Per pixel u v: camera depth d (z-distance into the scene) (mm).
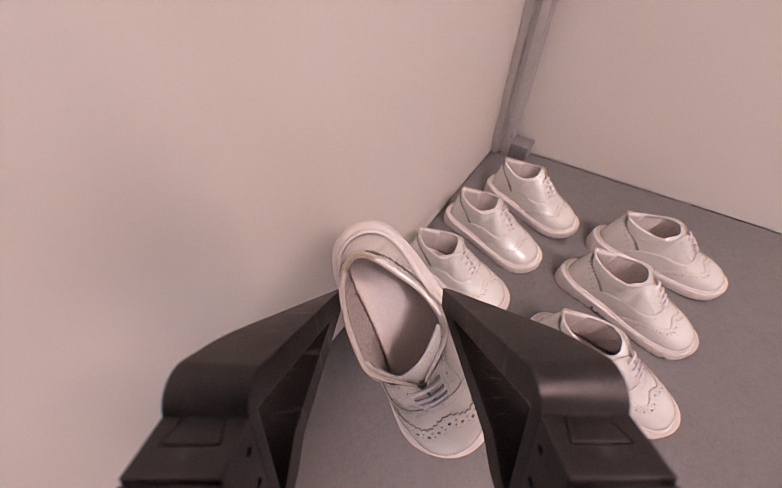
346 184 236
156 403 179
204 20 116
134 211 126
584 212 433
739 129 349
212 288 175
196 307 172
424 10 219
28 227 102
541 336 83
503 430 93
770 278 354
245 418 67
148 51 107
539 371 68
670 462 260
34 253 106
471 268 334
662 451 265
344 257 140
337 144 207
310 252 237
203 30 117
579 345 77
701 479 252
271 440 93
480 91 374
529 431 71
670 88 361
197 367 70
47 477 145
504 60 394
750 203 388
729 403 283
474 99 370
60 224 108
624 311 317
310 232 226
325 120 189
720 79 332
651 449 59
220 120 137
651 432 263
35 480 141
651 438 267
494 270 386
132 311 143
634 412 263
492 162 513
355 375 321
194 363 71
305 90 167
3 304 105
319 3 151
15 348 114
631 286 297
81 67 96
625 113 403
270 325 95
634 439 61
